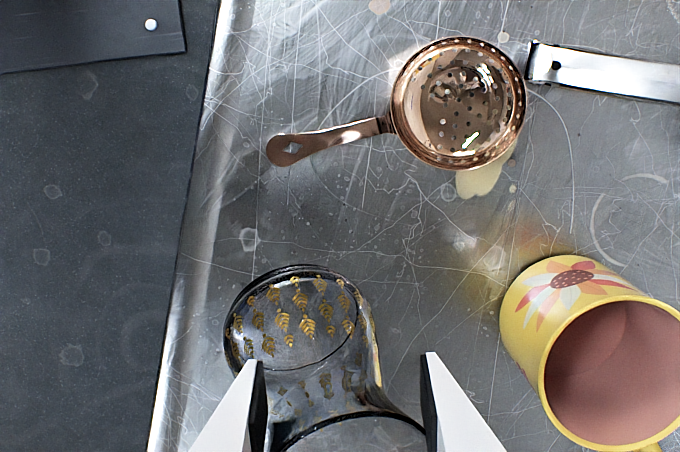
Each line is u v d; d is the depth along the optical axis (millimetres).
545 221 491
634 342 479
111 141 1366
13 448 1485
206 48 1335
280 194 485
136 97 1350
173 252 1409
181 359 503
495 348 509
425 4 462
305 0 461
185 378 508
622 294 400
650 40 469
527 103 476
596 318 492
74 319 1433
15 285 1418
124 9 1307
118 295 1425
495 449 215
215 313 501
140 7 1307
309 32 465
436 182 485
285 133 477
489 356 510
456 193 487
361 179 484
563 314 408
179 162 1375
